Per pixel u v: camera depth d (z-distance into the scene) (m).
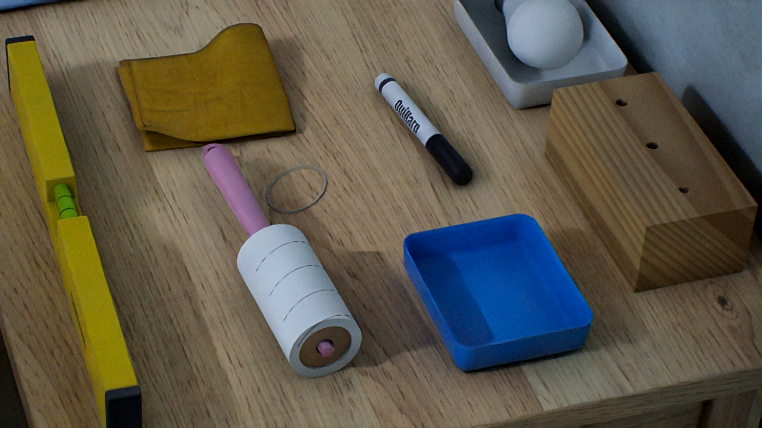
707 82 1.506
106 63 1.614
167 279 1.419
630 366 1.358
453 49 1.634
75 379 1.342
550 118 1.506
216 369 1.351
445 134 1.549
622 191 1.402
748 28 1.429
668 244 1.391
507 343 1.333
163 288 1.411
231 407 1.324
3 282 1.414
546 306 1.396
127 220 1.467
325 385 1.340
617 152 1.434
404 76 1.605
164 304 1.399
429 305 1.374
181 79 1.588
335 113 1.567
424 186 1.500
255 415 1.319
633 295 1.412
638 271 1.400
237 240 1.451
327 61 1.619
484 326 1.380
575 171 1.477
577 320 1.373
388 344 1.371
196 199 1.486
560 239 1.456
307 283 1.340
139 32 1.647
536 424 1.331
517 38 1.583
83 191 1.491
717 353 1.368
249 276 1.375
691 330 1.385
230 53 1.584
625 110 1.472
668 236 1.386
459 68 1.614
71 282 1.357
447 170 1.501
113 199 1.485
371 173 1.511
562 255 1.443
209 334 1.376
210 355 1.361
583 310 1.363
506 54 1.623
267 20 1.662
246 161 1.521
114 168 1.512
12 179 1.501
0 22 1.656
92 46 1.631
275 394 1.334
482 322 1.383
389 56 1.626
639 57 1.613
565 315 1.387
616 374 1.352
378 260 1.437
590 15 1.625
